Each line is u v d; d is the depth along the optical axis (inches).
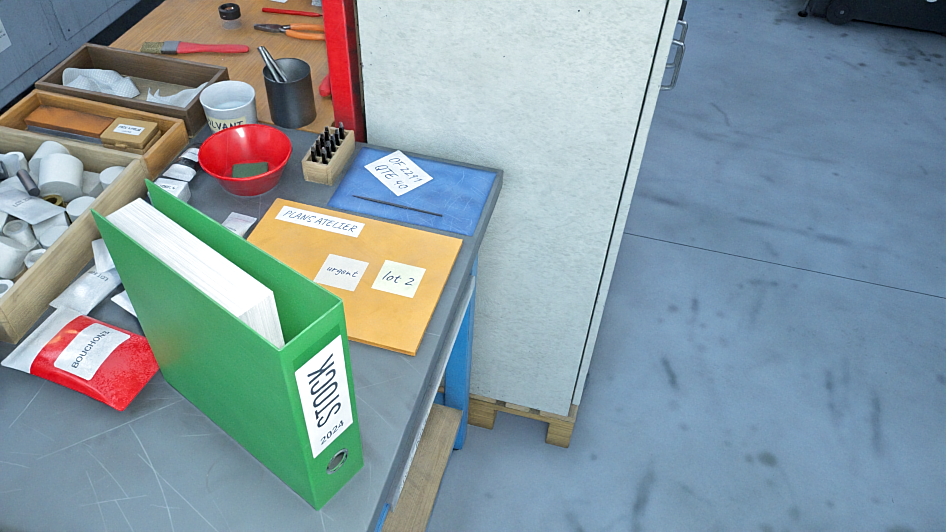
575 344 62.77
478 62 46.35
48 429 35.70
